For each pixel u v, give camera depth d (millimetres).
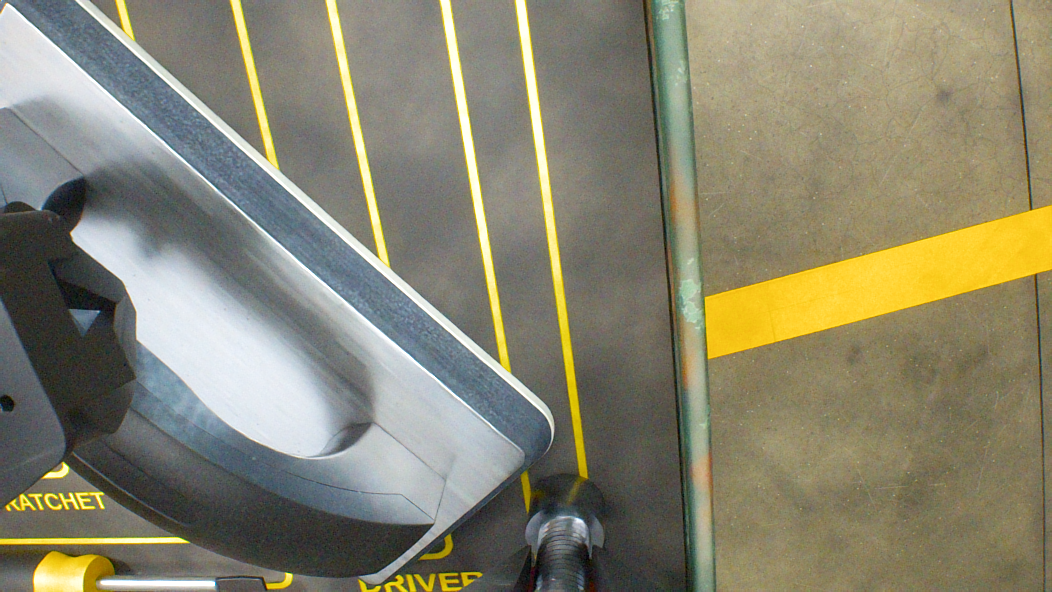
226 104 266
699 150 1101
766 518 1344
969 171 1080
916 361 1205
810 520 1340
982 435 1250
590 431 308
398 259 285
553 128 262
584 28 248
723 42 1039
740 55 1044
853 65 1037
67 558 348
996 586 1376
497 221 276
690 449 247
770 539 1362
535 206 273
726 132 1088
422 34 253
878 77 1040
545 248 279
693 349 231
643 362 294
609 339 291
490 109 261
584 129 261
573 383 299
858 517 1331
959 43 1012
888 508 1320
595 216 273
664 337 289
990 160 1071
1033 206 1092
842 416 1253
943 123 1057
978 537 1333
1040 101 1032
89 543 356
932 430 1252
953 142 1066
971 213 1104
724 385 1245
